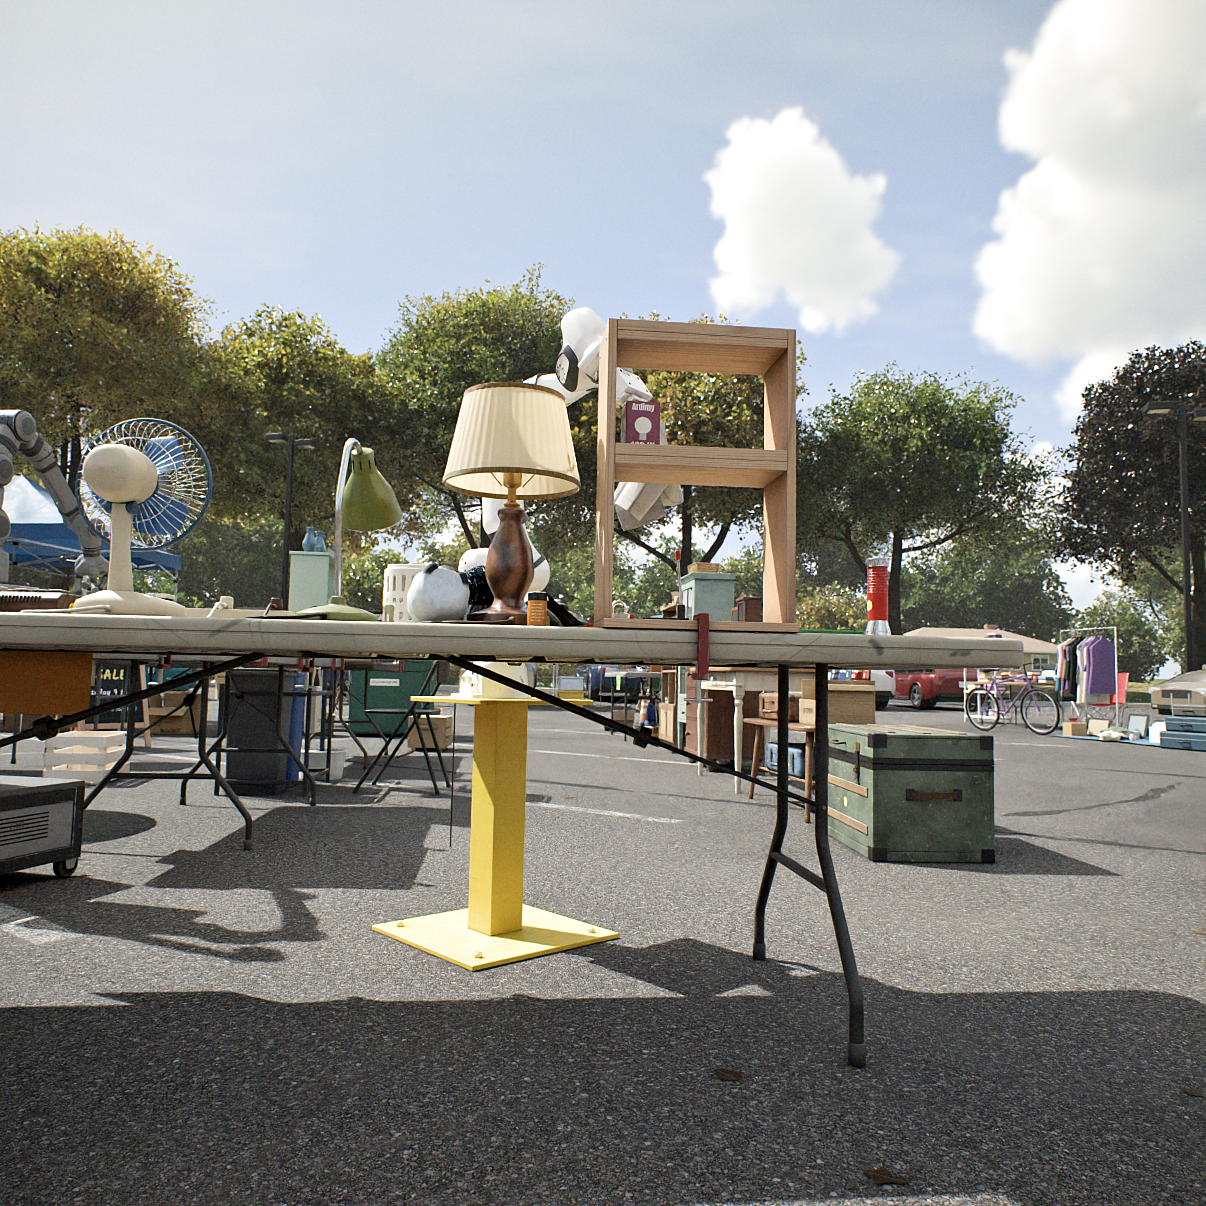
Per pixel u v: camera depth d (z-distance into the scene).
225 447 34.770
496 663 2.428
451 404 38.829
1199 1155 1.343
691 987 2.034
